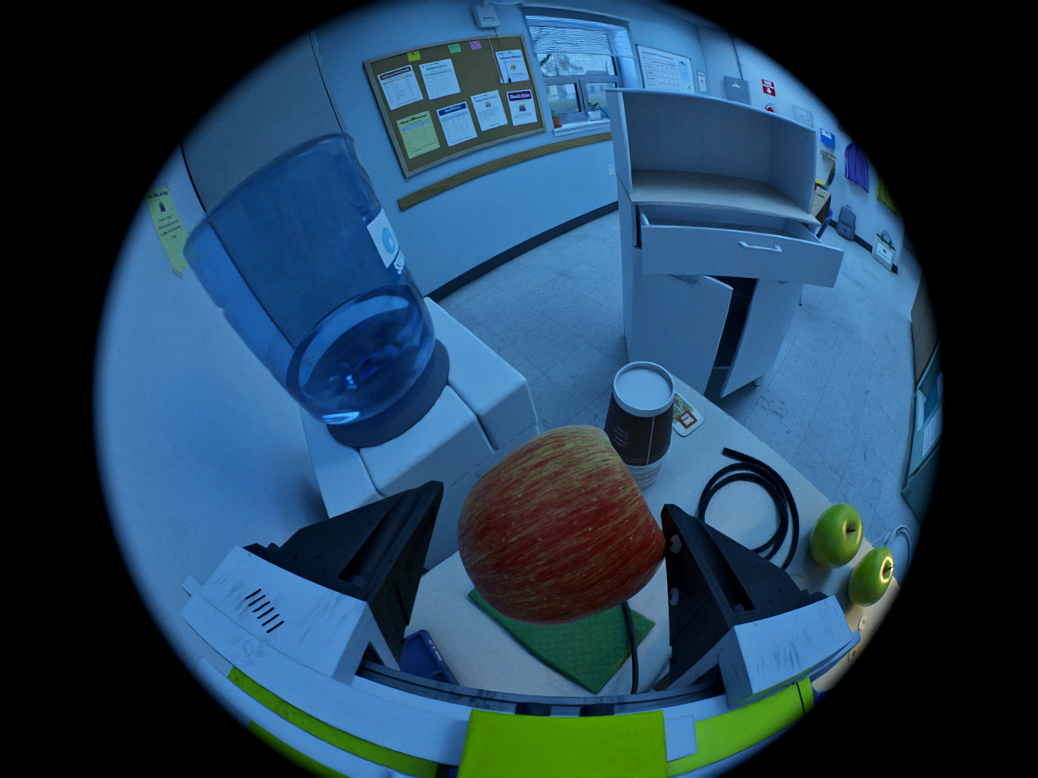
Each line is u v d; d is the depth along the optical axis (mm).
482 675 270
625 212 1021
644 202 829
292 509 491
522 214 2325
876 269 1732
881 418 1027
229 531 286
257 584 51
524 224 2394
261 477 450
